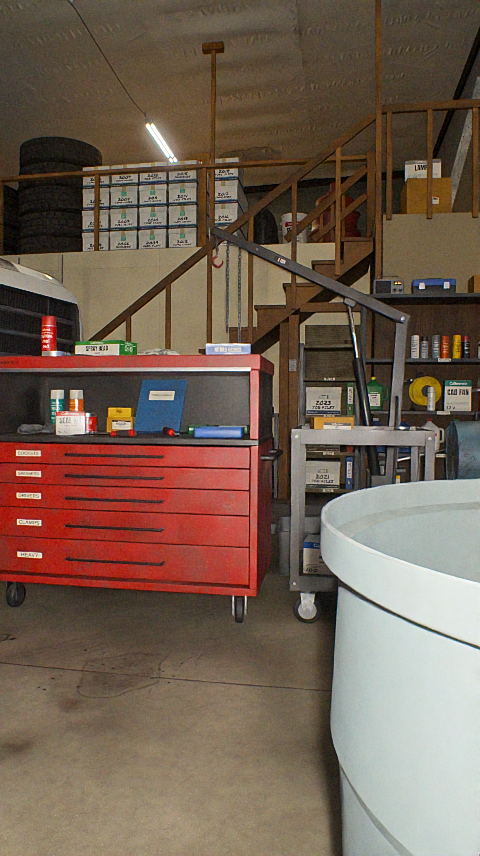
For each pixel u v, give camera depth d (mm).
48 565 2545
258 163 6693
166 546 2460
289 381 5768
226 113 8464
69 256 7066
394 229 5550
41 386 3044
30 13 6053
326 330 6198
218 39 6712
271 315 5772
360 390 3976
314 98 8180
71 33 6424
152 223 7044
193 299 6851
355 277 6314
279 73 7500
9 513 2565
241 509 2405
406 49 7074
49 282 3451
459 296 5050
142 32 6504
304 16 6370
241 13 6275
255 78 7579
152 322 6937
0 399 2667
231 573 2422
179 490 2442
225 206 6901
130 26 6390
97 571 2511
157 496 2458
